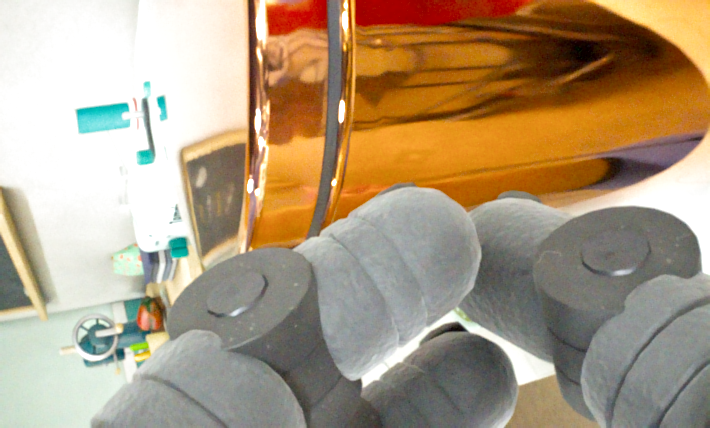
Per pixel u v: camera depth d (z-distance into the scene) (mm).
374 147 212
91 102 1300
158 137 488
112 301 2689
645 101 251
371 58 197
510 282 108
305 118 195
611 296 91
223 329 89
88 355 1966
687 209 412
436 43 204
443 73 209
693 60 251
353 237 98
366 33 194
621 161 270
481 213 119
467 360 116
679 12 240
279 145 197
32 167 1468
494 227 114
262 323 87
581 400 103
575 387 103
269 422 84
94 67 1194
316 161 205
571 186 272
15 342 2530
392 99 205
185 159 272
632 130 258
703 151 291
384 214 101
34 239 1858
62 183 1589
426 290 99
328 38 189
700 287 87
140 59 530
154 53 312
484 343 120
